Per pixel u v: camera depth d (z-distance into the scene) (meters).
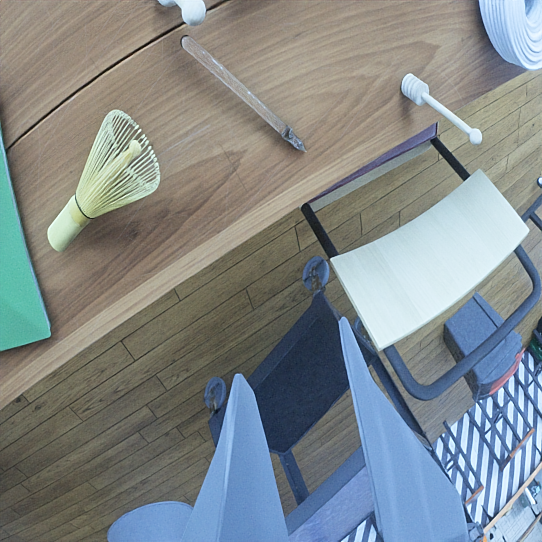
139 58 0.268
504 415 3.839
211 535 0.112
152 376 1.546
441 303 0.664
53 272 0.324
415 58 0.374
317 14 0.309
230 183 0.362
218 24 0.281
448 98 0.423
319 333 1.536
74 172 0.289
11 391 0.365
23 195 0.276
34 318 0.324
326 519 1.329
